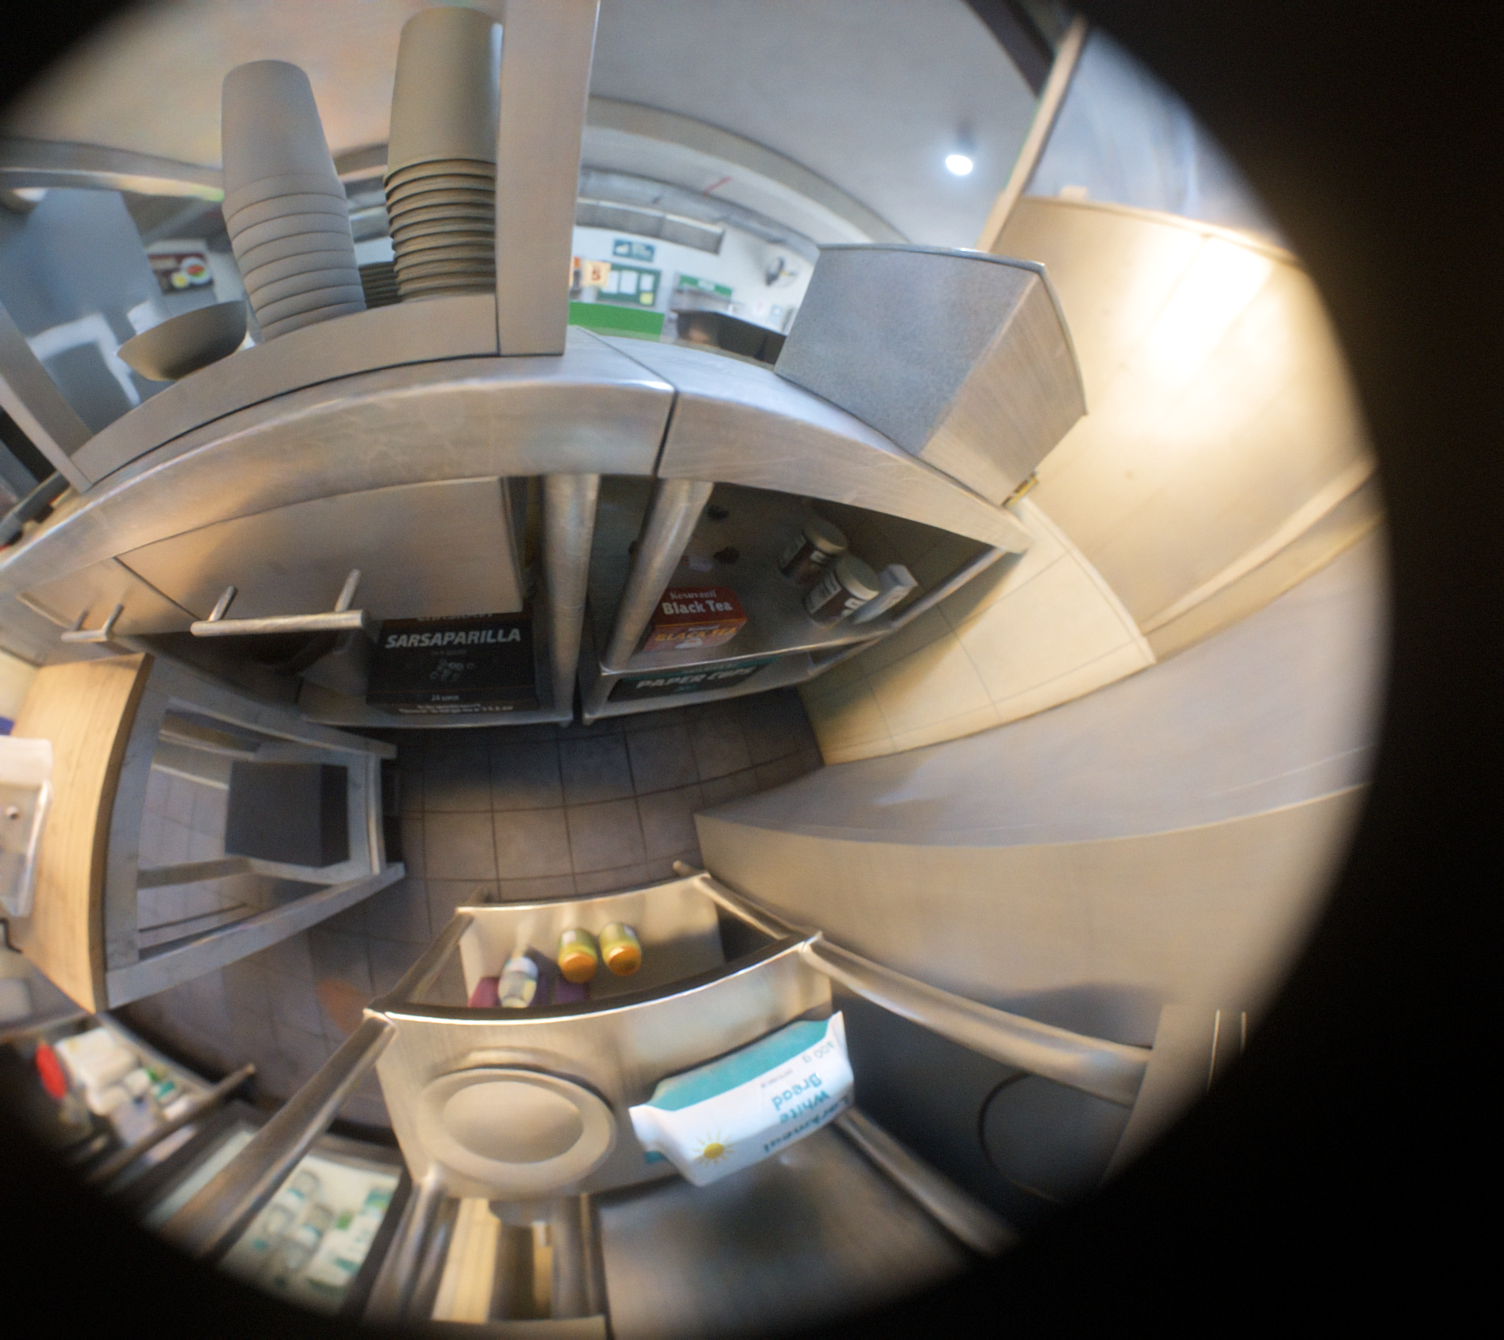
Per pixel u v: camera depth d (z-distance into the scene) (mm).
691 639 410
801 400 147
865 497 145
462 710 617
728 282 2535
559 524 168
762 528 671
